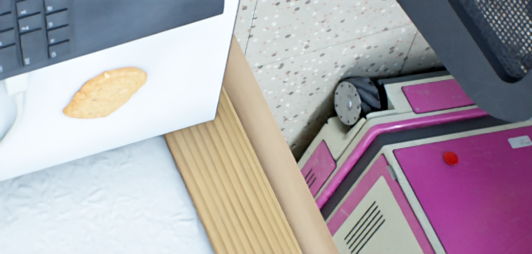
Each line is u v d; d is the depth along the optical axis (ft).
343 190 9.370
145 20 2.953
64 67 3.093
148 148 3.572
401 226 8.802
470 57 2.594
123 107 3.356
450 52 2.626
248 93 3.712
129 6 2.882
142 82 3.251
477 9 2.572
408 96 9.167
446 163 8.980
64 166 3.510
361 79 9.197
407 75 9.638
